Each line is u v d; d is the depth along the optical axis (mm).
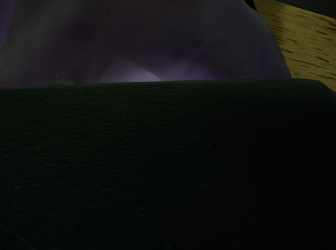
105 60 102
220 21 108
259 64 110
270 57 113
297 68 393
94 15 105
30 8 134
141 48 102
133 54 101
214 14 107
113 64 102
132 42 102
